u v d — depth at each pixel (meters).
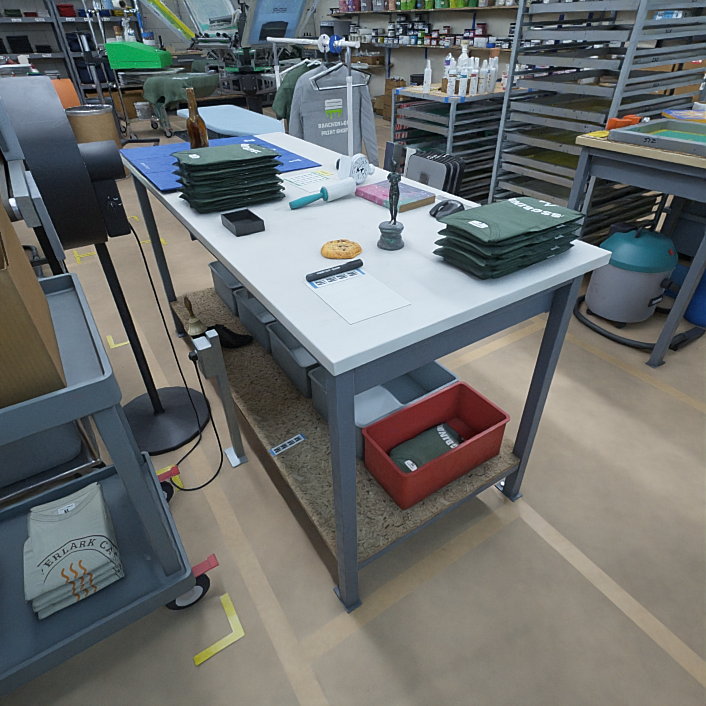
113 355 2.340
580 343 2.340
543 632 1.260
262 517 1.563
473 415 1.561
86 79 7.313
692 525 1.512
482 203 3.721
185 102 8.584
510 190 2.896
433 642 1.245
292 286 0.987
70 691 1.176
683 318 2.508
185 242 3.510
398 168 3.720
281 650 1.236
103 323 2.590
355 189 1.447
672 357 2.233
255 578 1.394
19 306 0.727
